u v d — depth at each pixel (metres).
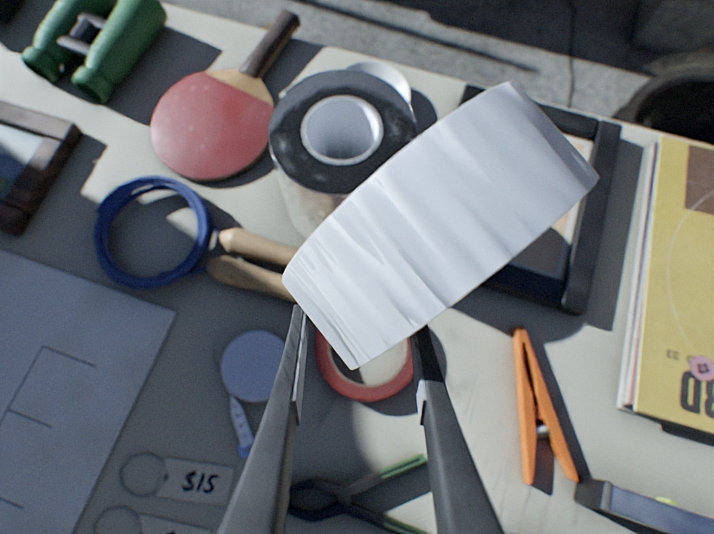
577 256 0.486
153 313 0.493
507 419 0.456
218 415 0.463
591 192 0.509
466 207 0.114
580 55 1.509
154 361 0.480
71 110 0.584
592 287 0.497
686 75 1.207
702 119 1.283
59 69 0.582
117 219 0.534
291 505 0.430
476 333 0.484
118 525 0.433
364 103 0.425
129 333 0.487
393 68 0.567
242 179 0.548
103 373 0.474
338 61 0.600
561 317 0.488
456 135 0.117
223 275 0.482
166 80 0.596
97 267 0.516
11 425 0.459
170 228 0.529
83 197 0.544
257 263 0.513
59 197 0.545
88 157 0.561
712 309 0.461
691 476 0.437
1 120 0.556
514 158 0.118
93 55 0.553
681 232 0.488
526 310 0.491
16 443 0.454
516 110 0.126
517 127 0.122
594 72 1.487
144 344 0.483
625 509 0.383
